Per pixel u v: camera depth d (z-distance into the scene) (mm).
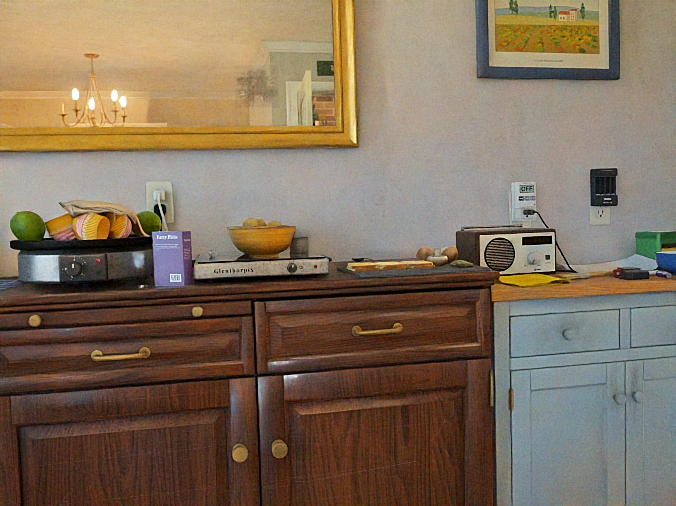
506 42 1969
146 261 1423
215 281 1416
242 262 1375
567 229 2058
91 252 1345
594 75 2013
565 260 1889
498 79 1986
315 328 1384
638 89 2083
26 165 1730
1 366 1268
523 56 1982
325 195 1896
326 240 1904
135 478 1324
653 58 2088
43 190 1742
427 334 1437
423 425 1443
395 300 1414
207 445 1350
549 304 1653
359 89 1901
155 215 1546
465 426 1466
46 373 1284
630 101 2079
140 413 1319
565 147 2042
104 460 1310
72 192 1757
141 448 1323
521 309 1638
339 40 1854
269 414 1371
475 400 1463
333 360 1393
